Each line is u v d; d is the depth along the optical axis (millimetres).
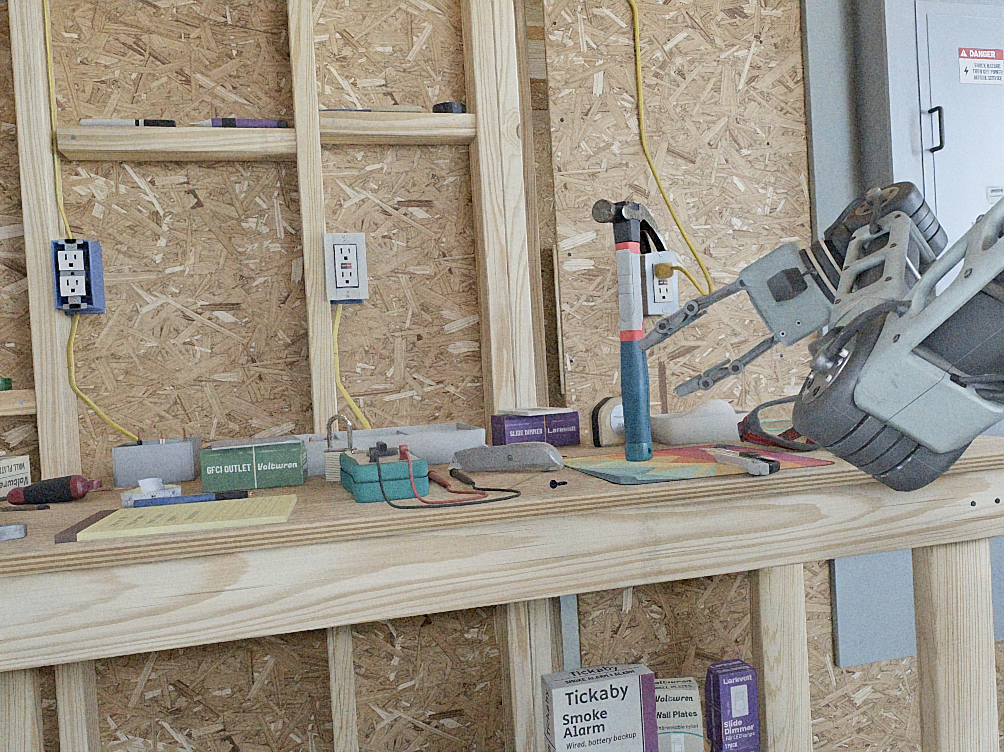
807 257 782
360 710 1392
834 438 508
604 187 1406
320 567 762
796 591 1382
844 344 514
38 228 1196
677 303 1385
